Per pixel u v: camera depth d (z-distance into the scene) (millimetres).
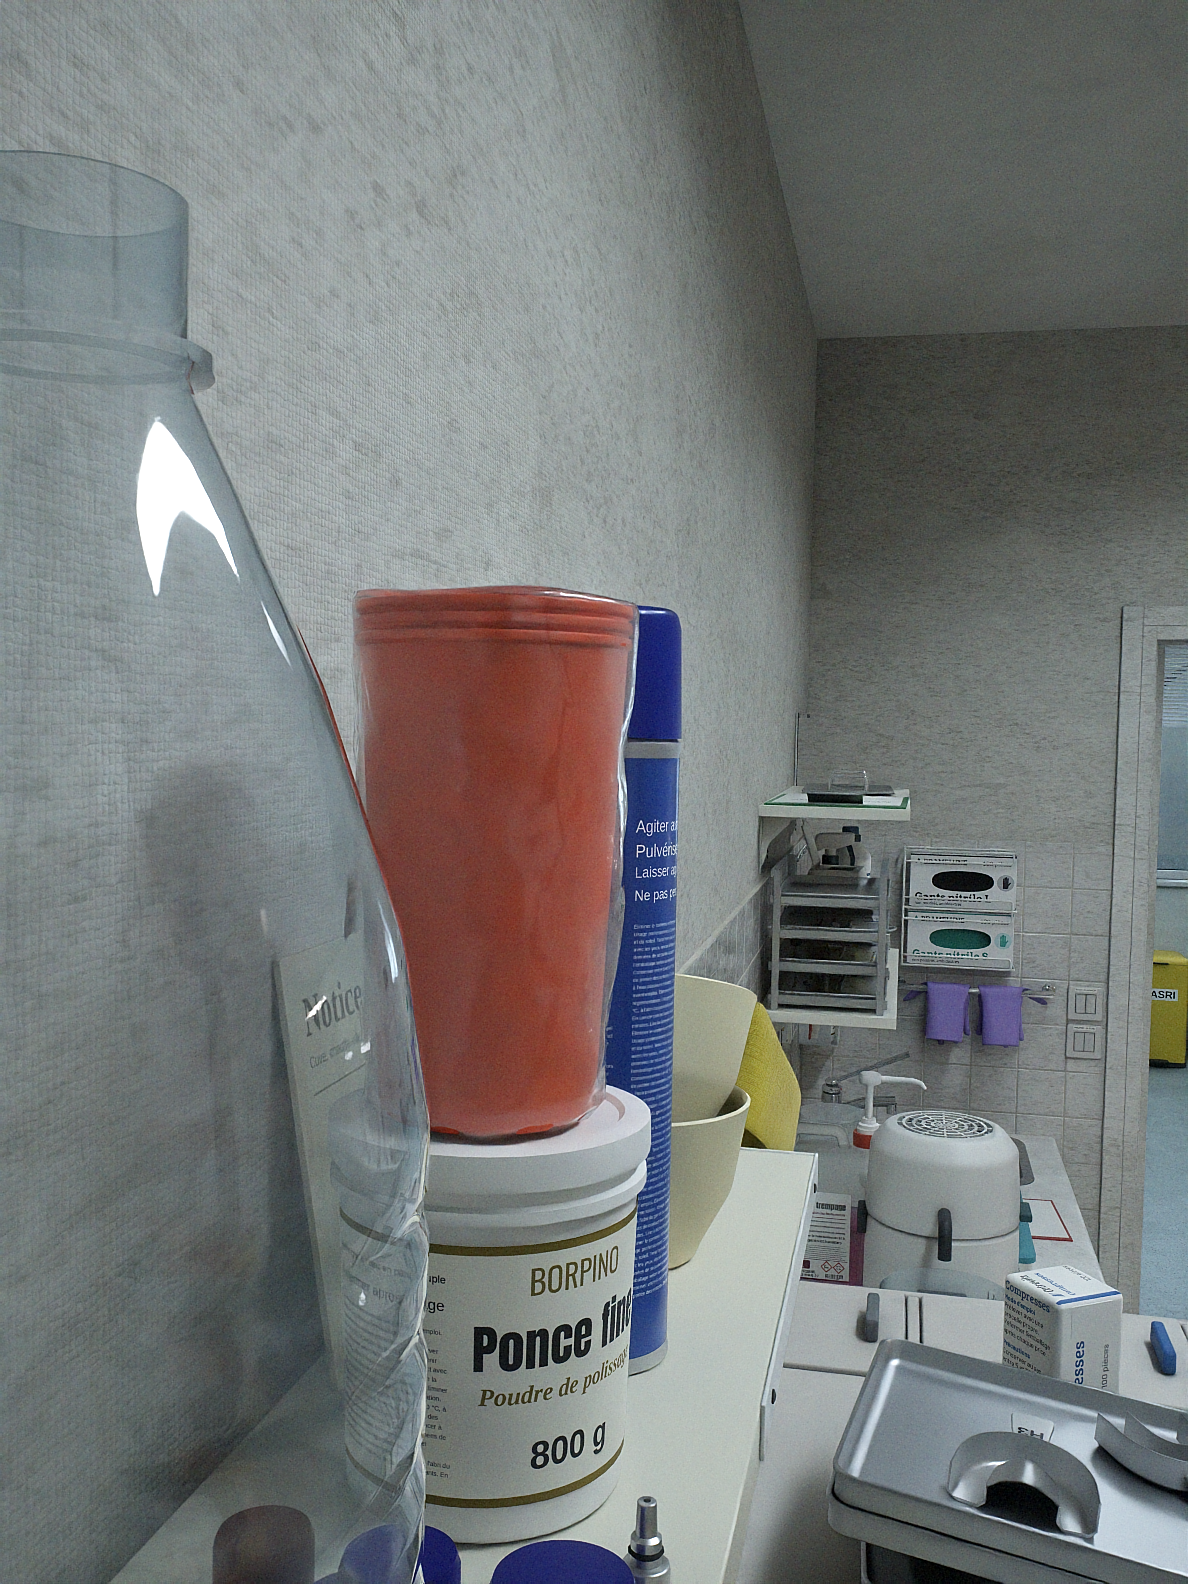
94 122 417
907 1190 2073
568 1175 444
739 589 2026
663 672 565
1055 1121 3403
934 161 2336
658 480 1356
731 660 1958
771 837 2421
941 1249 1987
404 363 675
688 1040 666
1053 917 3381
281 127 538
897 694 3439
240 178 507
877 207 2550
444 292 729
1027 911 3393
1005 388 3351
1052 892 3379
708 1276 680
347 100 599
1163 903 8054
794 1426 1014
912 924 3379
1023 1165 3174
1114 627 3326
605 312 1105
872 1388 887
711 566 1734
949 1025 3356
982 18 1859
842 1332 1164
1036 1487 762
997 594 3378
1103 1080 3375
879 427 3417
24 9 383
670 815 574
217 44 488
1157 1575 712
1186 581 3288
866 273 2928
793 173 2398
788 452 2748
